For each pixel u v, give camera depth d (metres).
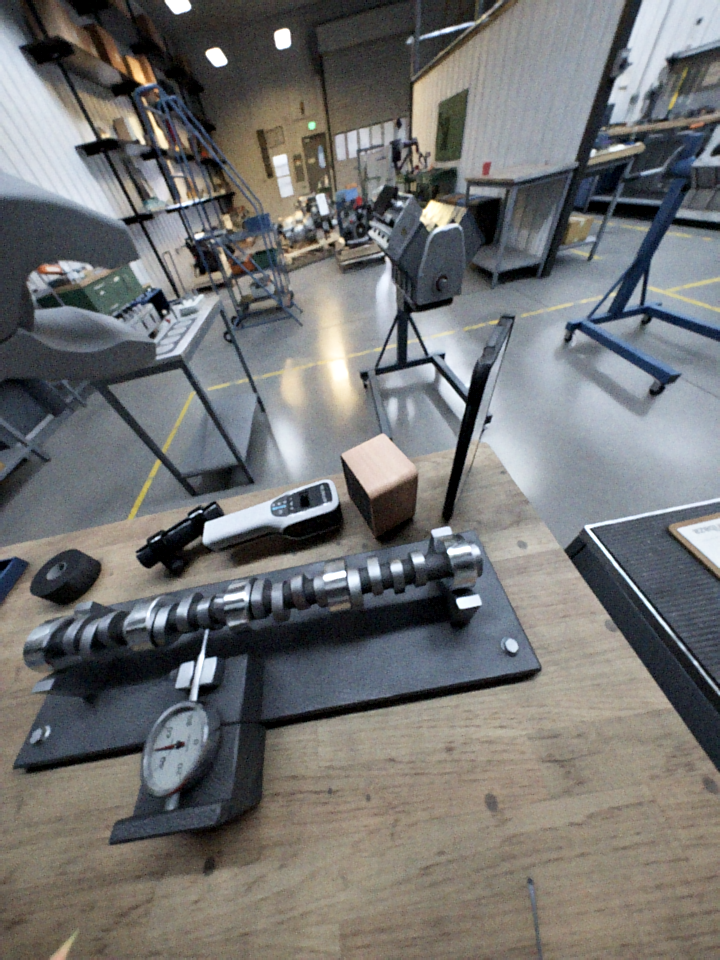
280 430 2.227
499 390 2.086
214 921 0.216
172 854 0.242
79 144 4.049
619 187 2.981
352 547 0.406
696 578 0.309
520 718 0.261
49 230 0.136
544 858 0.210
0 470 2.187
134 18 5.857
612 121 4.785
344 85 9.745
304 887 0.219
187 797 0.215
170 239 6.428
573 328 2.260
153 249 5.155
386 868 0.219
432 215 1.330
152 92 5.679
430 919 0.201
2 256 0.127
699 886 0.192
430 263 1.240
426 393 2.219
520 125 3.292
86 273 3.579
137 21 6.113
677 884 0.194
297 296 4.630
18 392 2.819
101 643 0.288
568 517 1.351
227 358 3.393
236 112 9.644
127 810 0.265
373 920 0.205
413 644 0.300
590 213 4.908
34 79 3.621
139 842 0.250
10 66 3.350
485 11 9.099
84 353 0.168
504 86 3.452
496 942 0.191
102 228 0.155
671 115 3.994
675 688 0.289
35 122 3.550
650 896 0.193
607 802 0.221
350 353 2.913
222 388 2.887
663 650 0.295
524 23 3.026
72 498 2.110
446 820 0.229
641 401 1.768
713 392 1.715
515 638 0.288
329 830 0.236
